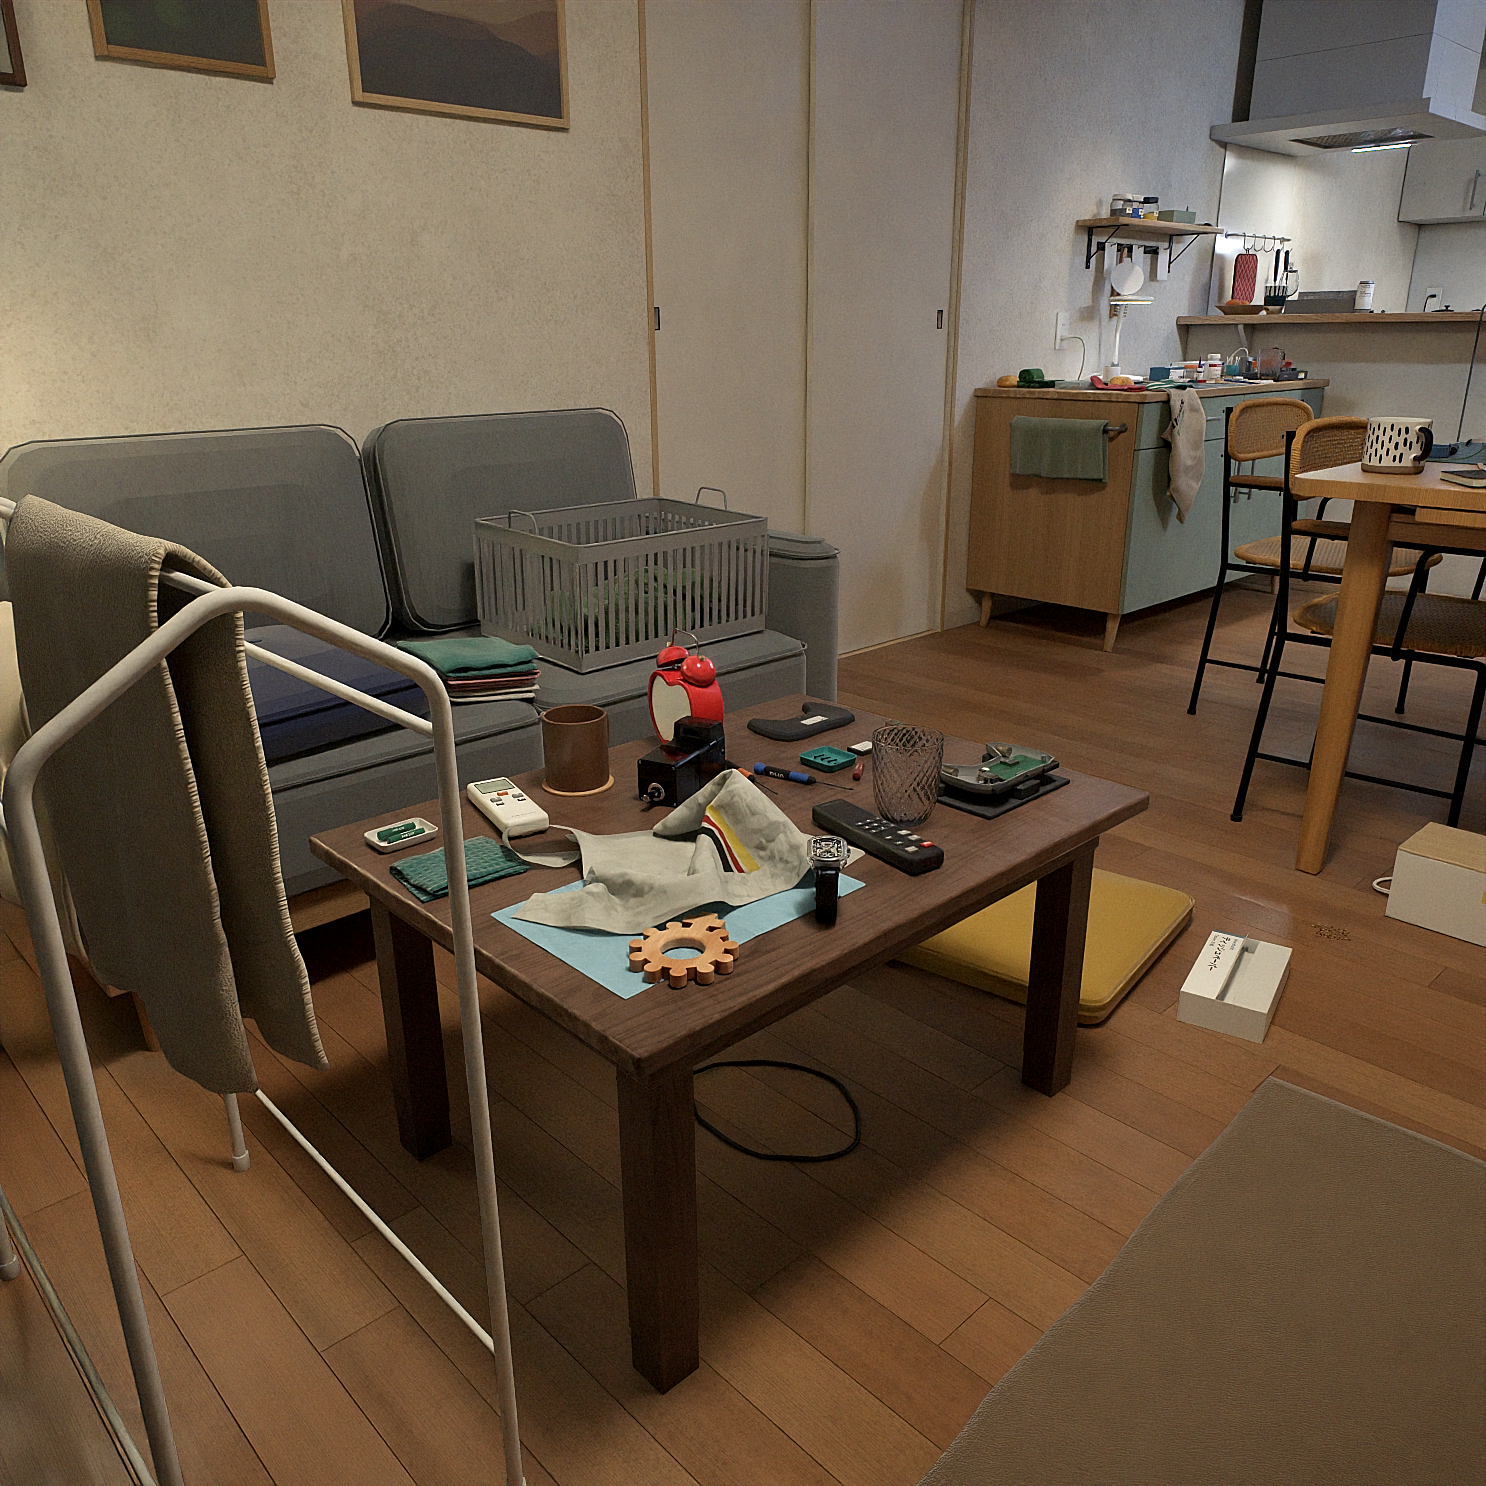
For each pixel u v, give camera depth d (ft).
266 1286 4.109
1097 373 13.768
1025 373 12.494
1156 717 10.050
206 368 7.179
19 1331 3.932
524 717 6.175
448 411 8.342
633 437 9.505
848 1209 4.447
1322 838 7.035
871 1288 4.080
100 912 3.195
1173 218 13.496
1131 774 8.769
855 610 12.016
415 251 7.904
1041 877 4.534
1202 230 13.802
